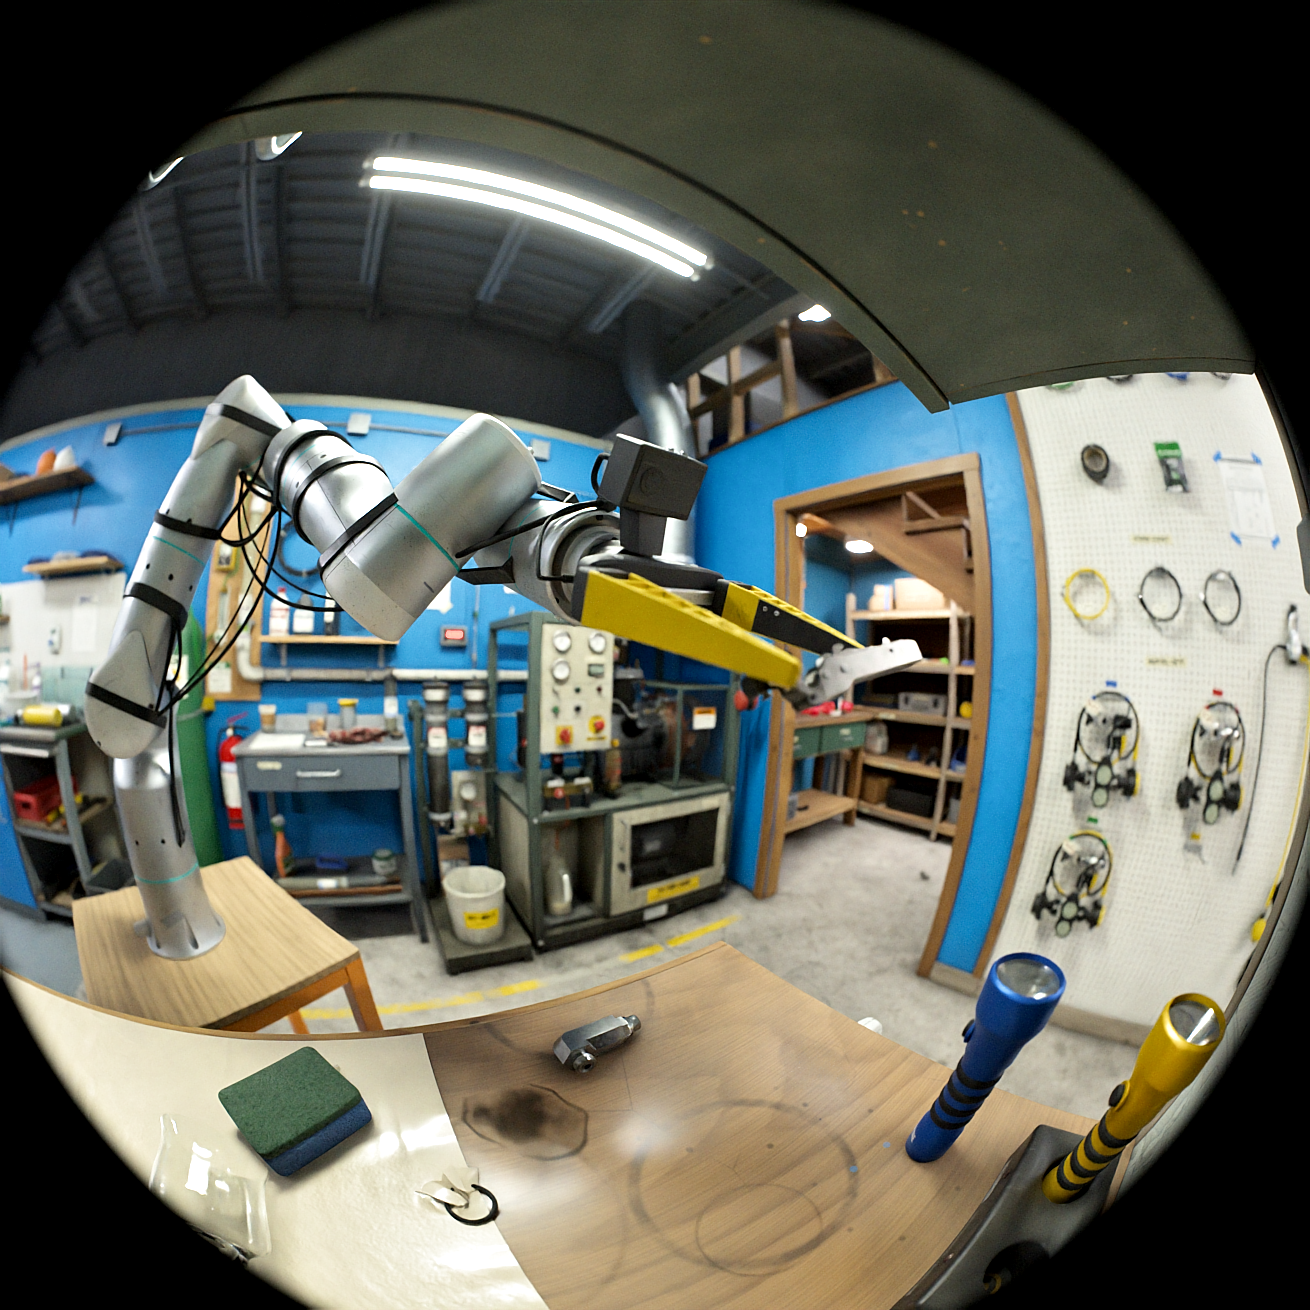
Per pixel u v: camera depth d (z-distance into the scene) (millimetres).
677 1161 169
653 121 71
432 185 647
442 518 331
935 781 3094
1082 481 869
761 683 226
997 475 1147
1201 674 549
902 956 1482
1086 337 106
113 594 1048
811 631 274
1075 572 920
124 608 274
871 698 3318
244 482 382
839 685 213
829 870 2420
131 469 1002
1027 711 1119
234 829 1496
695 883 2017
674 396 2075
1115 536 798
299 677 1641
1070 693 985
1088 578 908
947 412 1269
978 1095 121
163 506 300
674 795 1931
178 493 307
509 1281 65
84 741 947
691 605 226
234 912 471
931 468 1362
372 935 1516
